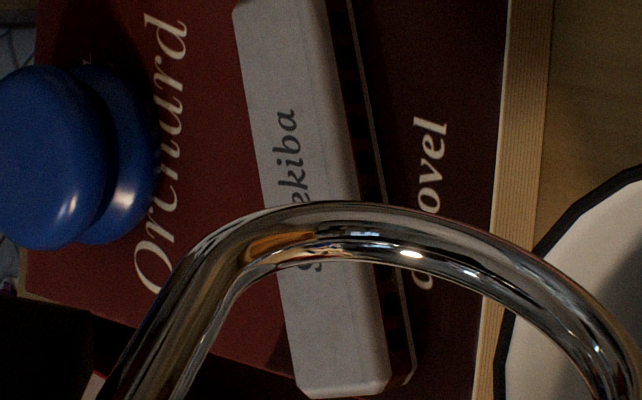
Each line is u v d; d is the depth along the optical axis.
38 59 0.362
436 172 0.270
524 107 0.266
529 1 0.261
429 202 0.272
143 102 0.322
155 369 0.067
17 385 0.058
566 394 0.213
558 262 0.194
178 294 0.074
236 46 0.307
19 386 0.058
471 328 0.267
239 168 0.309
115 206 0.320
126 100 0.319
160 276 0.332
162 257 0.330
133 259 0.338
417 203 0.274
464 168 0.265
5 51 1.286
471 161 0.264
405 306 0.273
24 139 0.311
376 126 0.280
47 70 0.310
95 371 0.343
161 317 0.072
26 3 1.582
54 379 0.064
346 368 0.264
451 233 0.090
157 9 0.326
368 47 0.280
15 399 0.056
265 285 0.306
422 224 0.090
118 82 0.322
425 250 0.090
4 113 0.316
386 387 0.266
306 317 0.271
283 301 0.275
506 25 0.256
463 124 0.265
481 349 0.266
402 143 0.276
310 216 0.087
